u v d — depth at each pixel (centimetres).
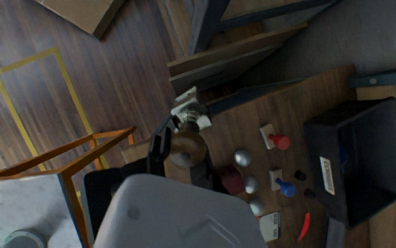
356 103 34.2
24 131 106.0
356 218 33.5
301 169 39.6
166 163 33.9
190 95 22.3
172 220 6.3
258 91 71.2
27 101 104.0
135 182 6.8
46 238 39.4
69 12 92.7
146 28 111.0
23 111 104.3
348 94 39.2
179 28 62.4
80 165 48.0
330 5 35.5
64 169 41.0
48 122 108.1
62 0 91.1
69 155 113.4
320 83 37.3
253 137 36.2
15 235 37.0
